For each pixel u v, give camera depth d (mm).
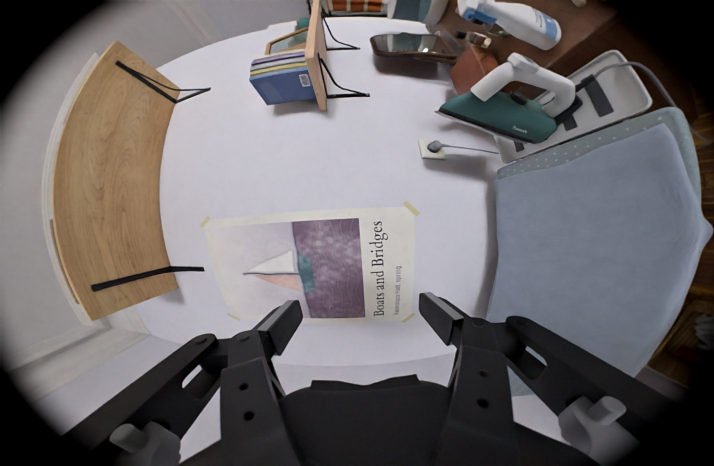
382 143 362
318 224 390
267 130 344
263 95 258
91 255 153
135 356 278
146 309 427
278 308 77
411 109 344
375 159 369
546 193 205
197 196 366
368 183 379
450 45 210
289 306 75
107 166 171
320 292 419
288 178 370
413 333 455
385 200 386
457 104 165
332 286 416
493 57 147
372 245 402
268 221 385
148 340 406
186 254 392
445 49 207
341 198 383
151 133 262
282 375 406
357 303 427
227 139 342
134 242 274
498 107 145
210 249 391
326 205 384
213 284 410
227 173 360
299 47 184
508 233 316
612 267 100
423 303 82
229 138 341
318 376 416
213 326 438
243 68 286
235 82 299
